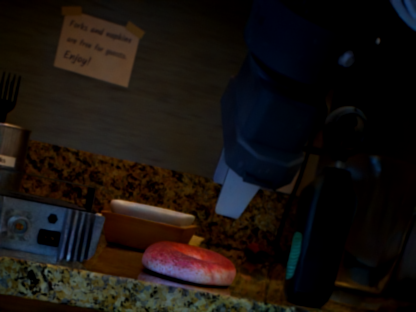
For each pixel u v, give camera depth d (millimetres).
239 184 640
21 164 1055
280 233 1298
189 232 937
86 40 1216
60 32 1207
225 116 634
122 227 897
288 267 721
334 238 705
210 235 1292
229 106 629
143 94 1254
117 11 1219
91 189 736
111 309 648
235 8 1258
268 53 550
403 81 1082
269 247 1319
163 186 1259
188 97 1270
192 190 1270
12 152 1035
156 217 889
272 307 679
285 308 683
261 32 551
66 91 1227
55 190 1223
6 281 624
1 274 622
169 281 685
